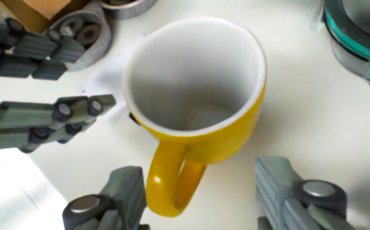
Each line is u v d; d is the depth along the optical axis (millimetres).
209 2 333
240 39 169
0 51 202
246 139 178
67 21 350
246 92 207
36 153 284
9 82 345
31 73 231
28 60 222
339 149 219
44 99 318
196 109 257
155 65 195
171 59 203
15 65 211
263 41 287
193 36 189
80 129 222
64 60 242
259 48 153
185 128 251
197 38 191
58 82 326
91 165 262
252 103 138
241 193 220
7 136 169
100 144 271
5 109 147
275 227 88
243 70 193
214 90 241
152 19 341
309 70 259
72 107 190
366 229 190
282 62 269
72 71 327
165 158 142
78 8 378
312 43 272
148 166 249
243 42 168
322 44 269
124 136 270
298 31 283
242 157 233
